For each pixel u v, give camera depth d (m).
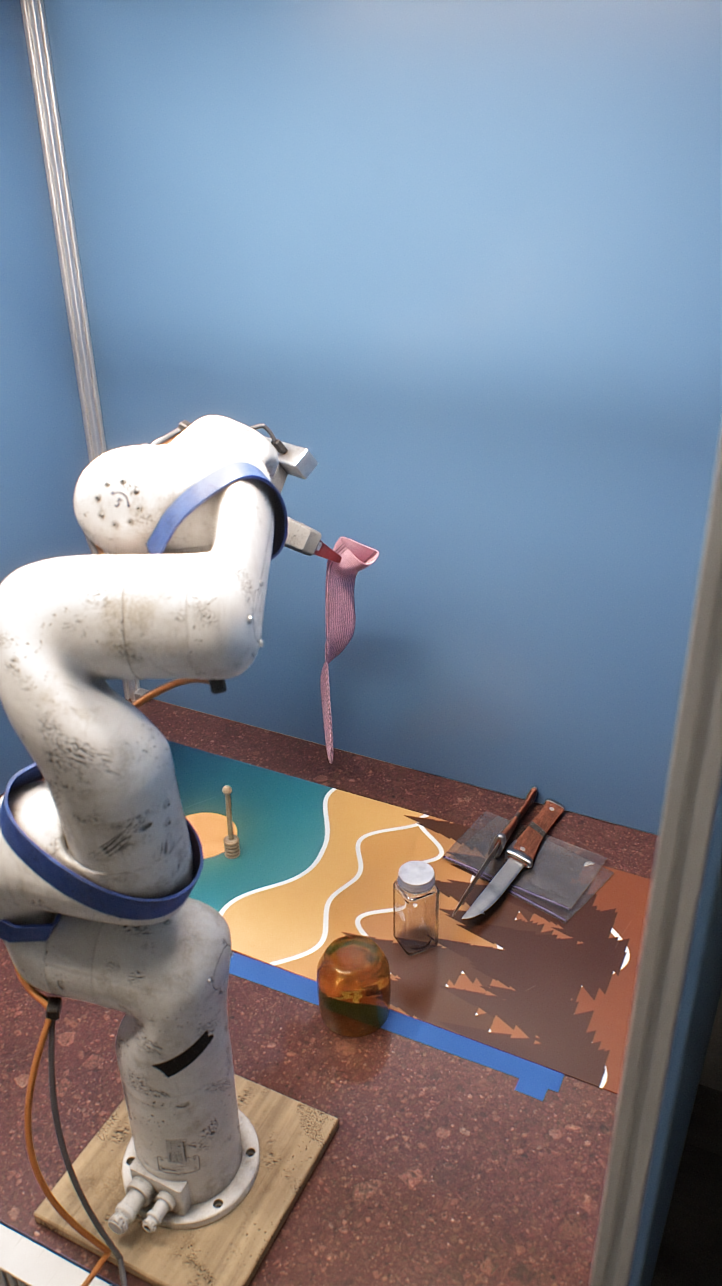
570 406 1.171
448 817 1.418
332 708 1.535
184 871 0.751
